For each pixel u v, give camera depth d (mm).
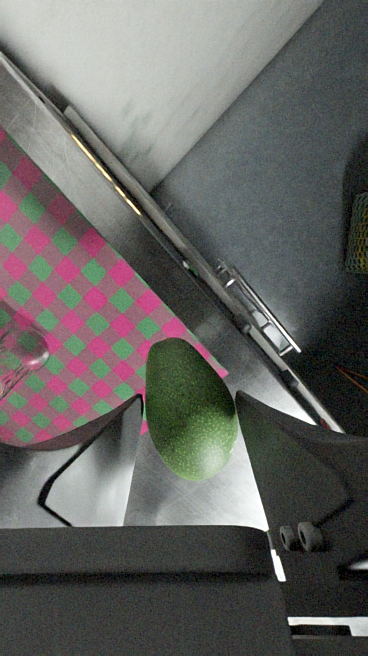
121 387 280
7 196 221
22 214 225
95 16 346
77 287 244
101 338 261
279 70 959
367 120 991
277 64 954
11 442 322
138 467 323
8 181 216
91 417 298
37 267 241
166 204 1147
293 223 1135
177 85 622
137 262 233
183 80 624
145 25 417
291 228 1142
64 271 240
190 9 463
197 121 890
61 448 59
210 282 415
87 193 216
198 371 138
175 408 127
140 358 266
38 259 238
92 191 215
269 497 95
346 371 1365
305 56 941
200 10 483
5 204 223
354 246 1072
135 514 354
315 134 1018
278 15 726
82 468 67
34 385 288
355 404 1431
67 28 332
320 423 402
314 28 914
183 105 723
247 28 657
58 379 283
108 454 86
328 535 58
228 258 1208
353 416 1459
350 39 917
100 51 393
